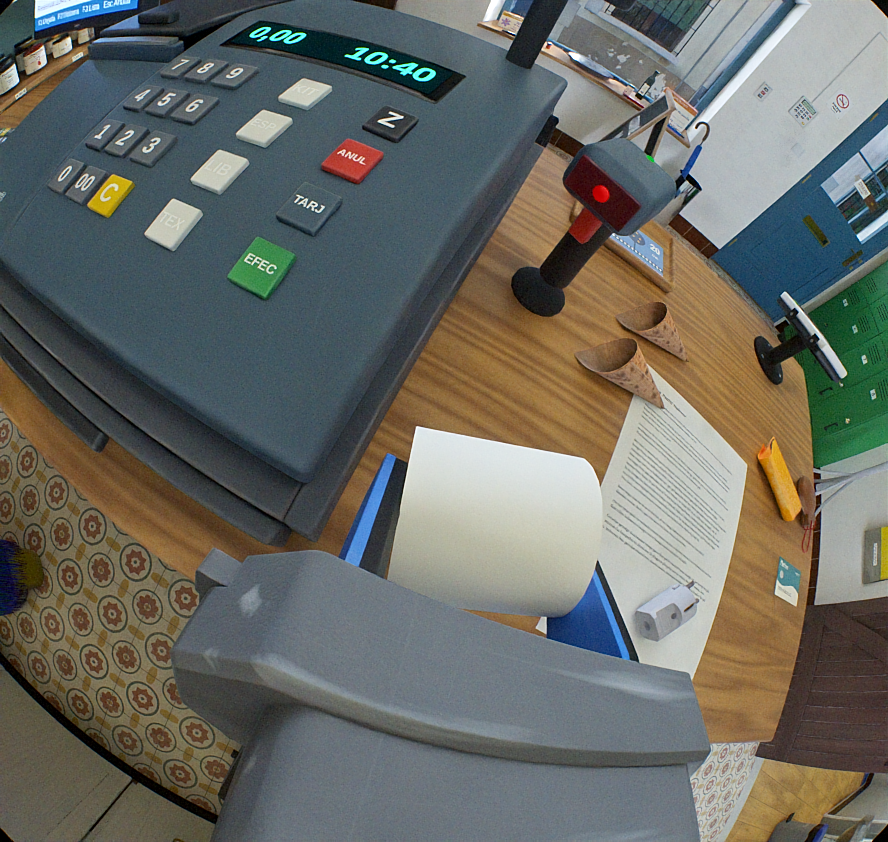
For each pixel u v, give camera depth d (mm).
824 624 1345
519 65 204
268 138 145
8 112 244
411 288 152
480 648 56
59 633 715
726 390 435
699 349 441
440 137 165
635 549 312
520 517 102
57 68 399
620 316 404
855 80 705
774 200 1792
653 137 1689
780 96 1184
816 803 1177
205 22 141
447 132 166
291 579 53
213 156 138
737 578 343
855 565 1369
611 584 295
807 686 1210
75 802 306
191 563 213
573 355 362
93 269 125
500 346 339
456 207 160
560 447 323
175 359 130
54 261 120
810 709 1098
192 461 148
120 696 728
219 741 790
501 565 100
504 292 363
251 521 160
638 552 312
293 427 136
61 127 124
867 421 1444
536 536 101
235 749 796
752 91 1282
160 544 210
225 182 138
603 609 99
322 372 141
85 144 125
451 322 332
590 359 366
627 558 307
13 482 795
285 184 147
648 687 61
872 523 1362
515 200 423
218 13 149
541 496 106
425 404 300
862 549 1365
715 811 1053
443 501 101
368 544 80
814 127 1186
